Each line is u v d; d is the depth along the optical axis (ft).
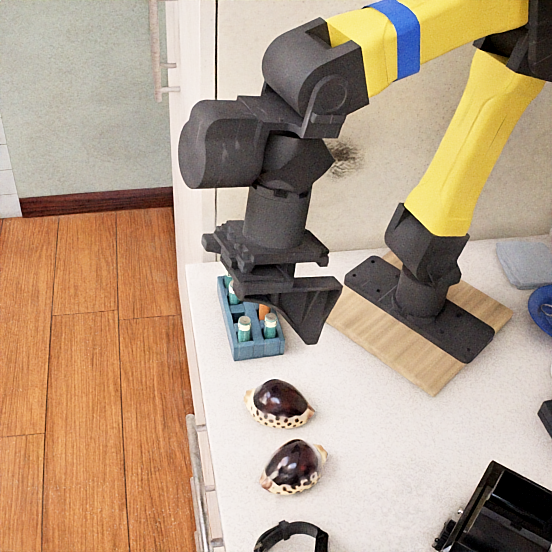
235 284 1.944
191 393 6.003
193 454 2.699
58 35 6.406
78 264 7.171
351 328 2.747
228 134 1.771
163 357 6.293
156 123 7.282
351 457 2.341
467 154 2.266
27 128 7.005
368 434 2.417
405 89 2.658
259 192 1.961
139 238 7.545
